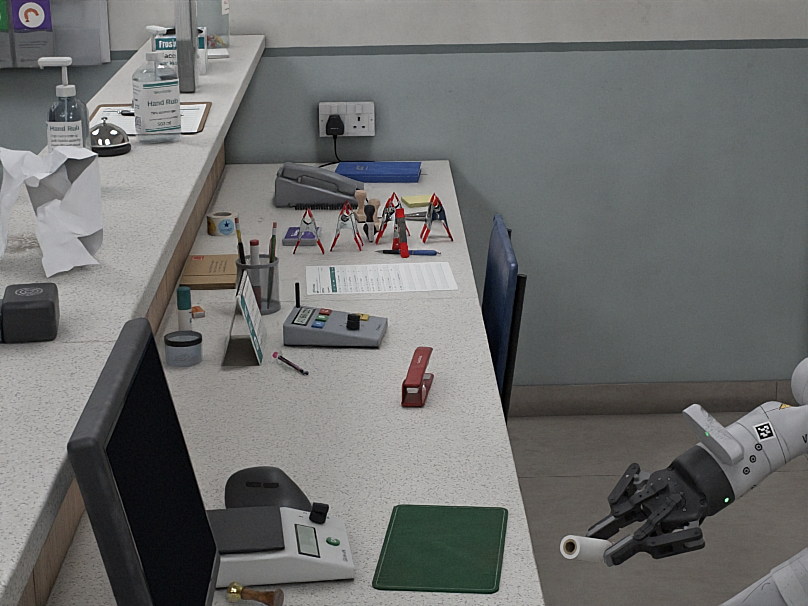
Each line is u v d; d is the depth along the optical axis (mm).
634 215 4491
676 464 1819
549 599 3573
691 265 4535
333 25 4328
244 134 4406
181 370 2798
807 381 1853
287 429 2525
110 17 4310
